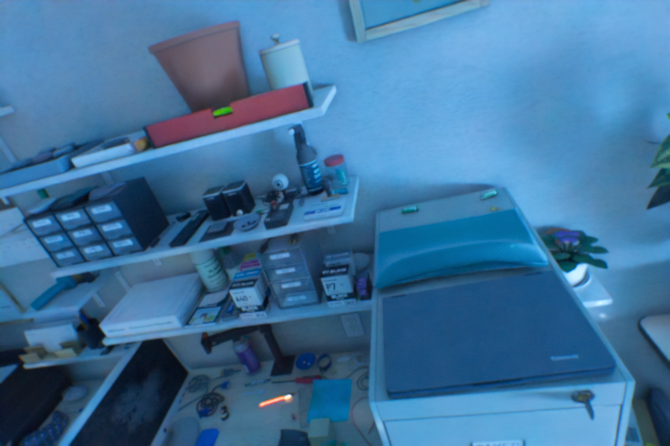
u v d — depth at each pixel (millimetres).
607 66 940
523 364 574
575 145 1044
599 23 897
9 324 1648
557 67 952
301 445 1201
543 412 586
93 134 1170
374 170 1139
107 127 1154
